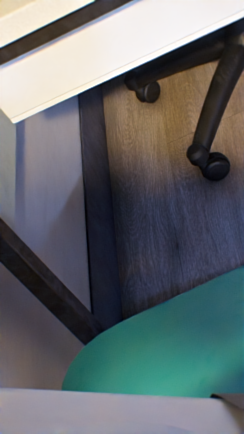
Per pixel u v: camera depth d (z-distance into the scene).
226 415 0.173
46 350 1.239
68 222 1.508
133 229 1.683
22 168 1.412
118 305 1.561
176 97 1.864
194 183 1.681
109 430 0.125
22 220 1.334
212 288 0.922
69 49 0.939
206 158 1.607
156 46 0.945
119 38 0.934
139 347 0.911
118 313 1.545
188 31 0.934
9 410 0.169
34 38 0.868
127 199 1.743
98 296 1.487
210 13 0.920
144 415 0.171
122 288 1.604
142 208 1.707
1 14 0.828
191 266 1.557
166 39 0.939
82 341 1.241
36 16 0.824
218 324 0.880
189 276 1.545
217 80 1.644
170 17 0.919
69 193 1.567
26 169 1.425
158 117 1.852
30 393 0.180
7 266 1.111
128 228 1.692
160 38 0.938
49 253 1.381
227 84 1.637
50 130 1.601
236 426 0.168
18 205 1.341
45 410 0.171
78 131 1.749
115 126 1.903
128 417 0.169
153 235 1.648
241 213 1.578
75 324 1.211
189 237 1.602
